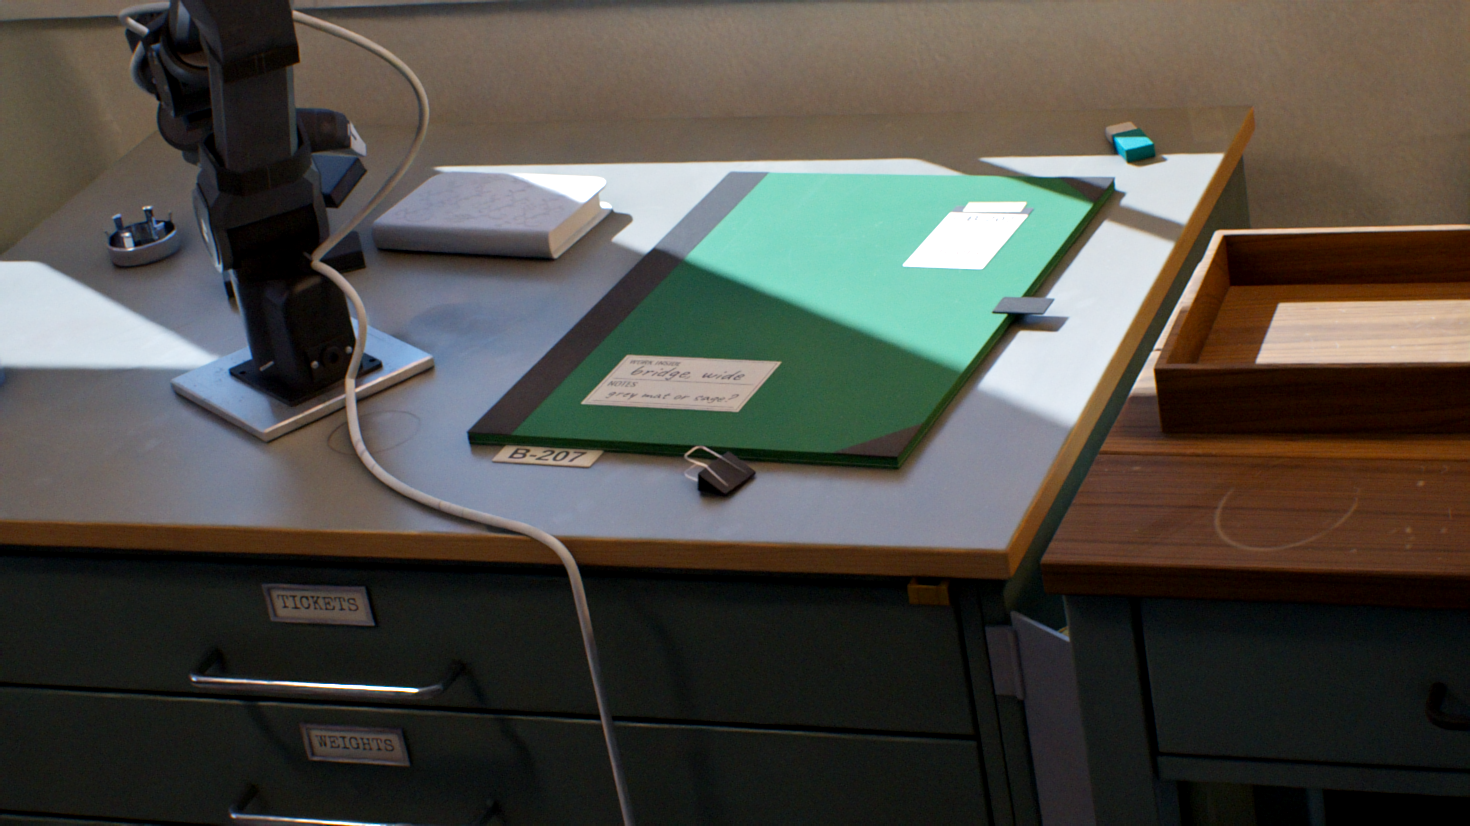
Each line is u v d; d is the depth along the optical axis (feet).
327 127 8.120
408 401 7.562
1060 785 6.671
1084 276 7.552
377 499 7.132
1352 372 6.310
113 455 7.569
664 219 8.288
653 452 7.096
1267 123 8.531
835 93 8.935
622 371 7.435
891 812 6.939
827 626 6.760
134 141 9.850
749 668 6.885
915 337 7.336
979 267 7.616
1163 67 8.557
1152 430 6.527
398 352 7.741
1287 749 6.196
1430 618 5.949
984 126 8.488
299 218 7.521
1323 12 8.329
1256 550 6.031
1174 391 6.453
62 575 7.449
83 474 7.504
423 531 6.961
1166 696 6.234
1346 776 6.187
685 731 7.029
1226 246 6.970
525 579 6.980
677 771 7.091
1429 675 6.008
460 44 9.280
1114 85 8.631
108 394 7.889
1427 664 5.998
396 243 8.370
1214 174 7.962
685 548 6.731
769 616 6.800
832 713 6.866
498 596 7.029
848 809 6.976
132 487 7.397
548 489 7.036
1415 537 5.976
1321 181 8.557
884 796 6.925
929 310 7.453
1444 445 6.268
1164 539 6.125
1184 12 8.462
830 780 6.955
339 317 7.578
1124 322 7.296
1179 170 8.013
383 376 7.632
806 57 8.912
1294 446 6.366
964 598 6.604
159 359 8.029
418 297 8.104
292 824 7.388
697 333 7.554
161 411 7.747
